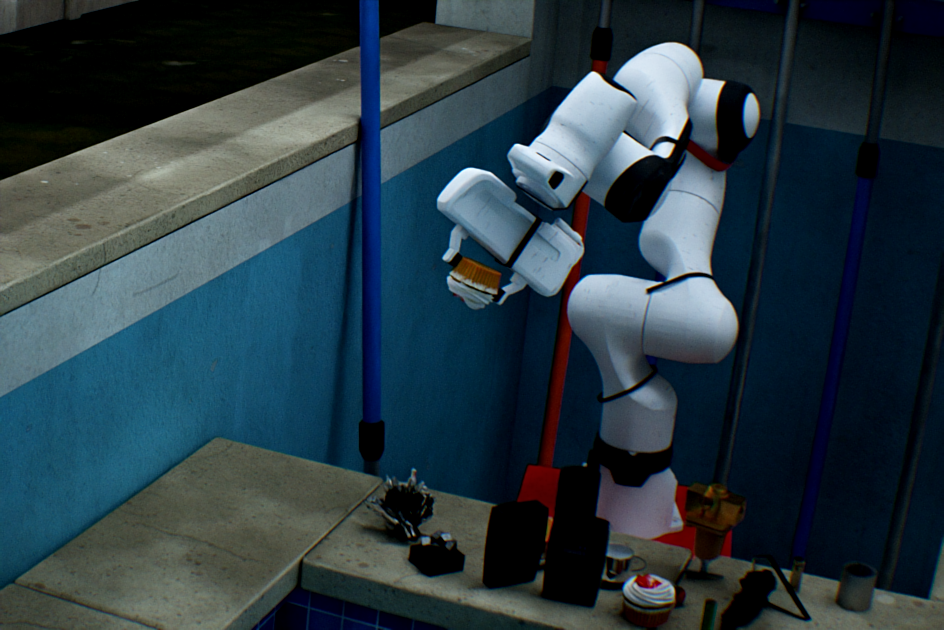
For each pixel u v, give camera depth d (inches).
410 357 132.88
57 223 89.33
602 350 101.58
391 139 121.70
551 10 152.55
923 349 144.76
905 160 142.92
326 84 125.20
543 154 88.52
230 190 99.57
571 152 88.31
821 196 146.85
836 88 144.68
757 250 142.92
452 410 144.94
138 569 85.96
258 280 105.28
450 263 88.52
